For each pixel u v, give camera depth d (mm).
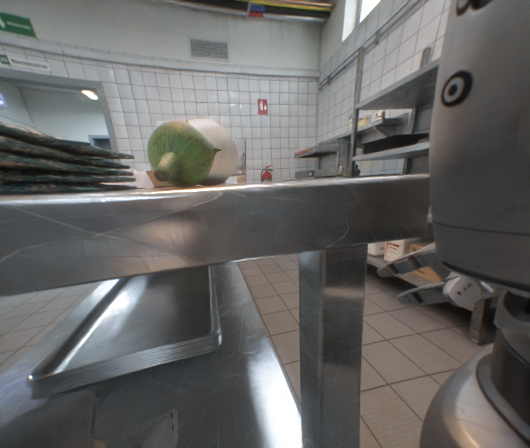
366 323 1289
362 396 882
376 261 1692
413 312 1378
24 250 89
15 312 1688
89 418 110
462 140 66
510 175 63
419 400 872
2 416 388
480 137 63
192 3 2562
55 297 1856
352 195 119
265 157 3261
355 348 173
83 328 514
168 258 103
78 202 89
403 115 1966
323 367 170
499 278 78
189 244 103
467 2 60
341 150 2661
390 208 127
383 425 792
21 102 4967
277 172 3358
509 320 95
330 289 155
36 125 5151
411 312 1379
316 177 2541
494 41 55
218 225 105
